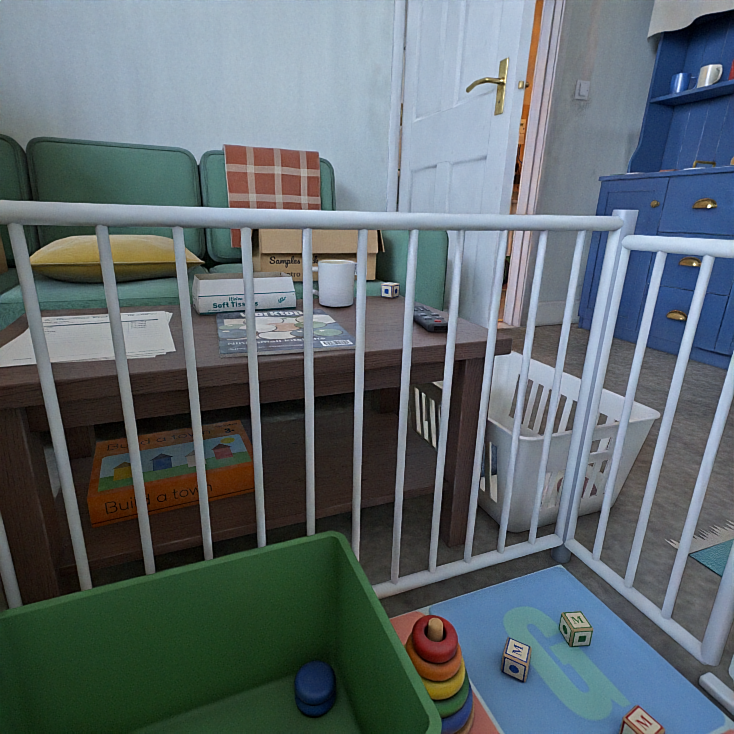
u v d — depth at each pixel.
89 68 1.681
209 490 0.810
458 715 0.577
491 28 1.502
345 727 0.587
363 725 0.567
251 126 1.922
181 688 0.585
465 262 1.746
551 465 0.912
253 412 0.579
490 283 1.604
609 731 0.599
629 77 2.526
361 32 1.972
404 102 2.101
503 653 0.659
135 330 0.779
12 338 0.722
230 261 1.756
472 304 1.718
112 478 0.782
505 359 1.410
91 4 1.635
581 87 2.421
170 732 0.579
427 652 0.564
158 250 1.221
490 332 0.682
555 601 0.790
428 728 0.383
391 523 0.990
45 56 1.630
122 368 0.507
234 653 0.599
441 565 0.805
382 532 0.962
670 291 2.221
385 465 0.945
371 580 0.837
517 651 0.661
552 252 2.686
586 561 0.833
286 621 0.615
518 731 0.594
